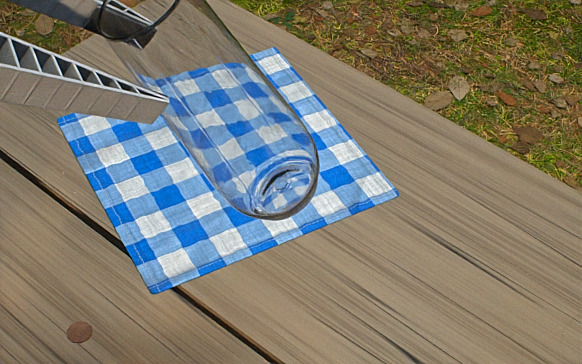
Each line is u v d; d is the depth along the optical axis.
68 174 0.745
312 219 0.715
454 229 0.712
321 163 0.755
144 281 0.672
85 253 0.690
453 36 2.167
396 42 2.151
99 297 0.663
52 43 2.131
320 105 0.803
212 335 0.643
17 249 0.691
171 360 0.628
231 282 0.674
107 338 0.639
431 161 0.761
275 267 0.684
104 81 0.413
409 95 2.023
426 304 0.663
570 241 0.705
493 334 0.646
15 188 0.734
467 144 0.775
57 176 0.743
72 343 0.636
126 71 0.833
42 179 0.741
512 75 2.076
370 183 0.741
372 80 0.829
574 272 0.684
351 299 0.665
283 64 0.840
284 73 0.832
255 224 0.710
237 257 0.688
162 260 0.685
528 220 0.719
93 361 0.626
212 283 0.673
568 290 0.673
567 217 0.722
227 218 0.713
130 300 0.662
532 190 0.741
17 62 0.378
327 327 0.648
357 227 0.711
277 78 0.827
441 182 0.745
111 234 0.705
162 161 0.755
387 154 0.766
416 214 0.721
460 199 0.733
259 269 0.683
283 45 0.861
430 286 0.674
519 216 0.722
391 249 0.697
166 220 0.712
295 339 0.641
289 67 0.838
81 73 0.407
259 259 0.689
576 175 1.866
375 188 0.738
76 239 0.699
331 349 0.636
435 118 0.797
